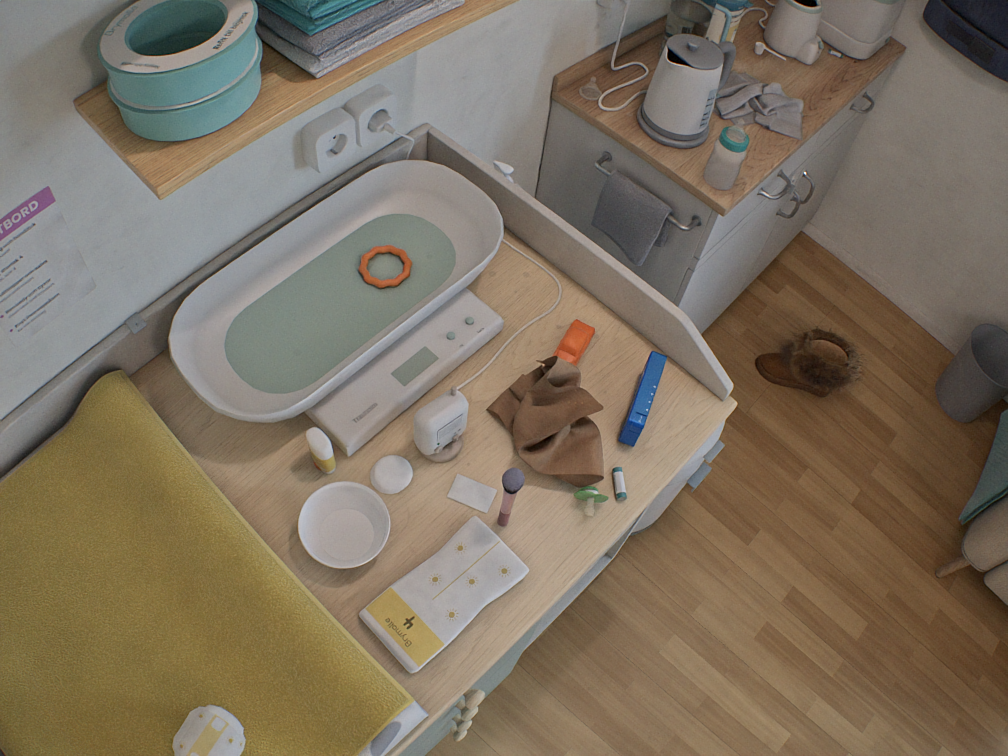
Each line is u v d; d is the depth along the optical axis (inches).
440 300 46.43
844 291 101.27
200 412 45.46
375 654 39.35
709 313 85.55
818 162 79.36
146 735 34.24
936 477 87.74
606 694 72.74
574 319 51.04
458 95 54.96
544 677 73.23
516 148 66.69
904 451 89.26
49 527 39.12
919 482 87.21
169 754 33.92
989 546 70.32
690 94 57.21
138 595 37.91
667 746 70.34
